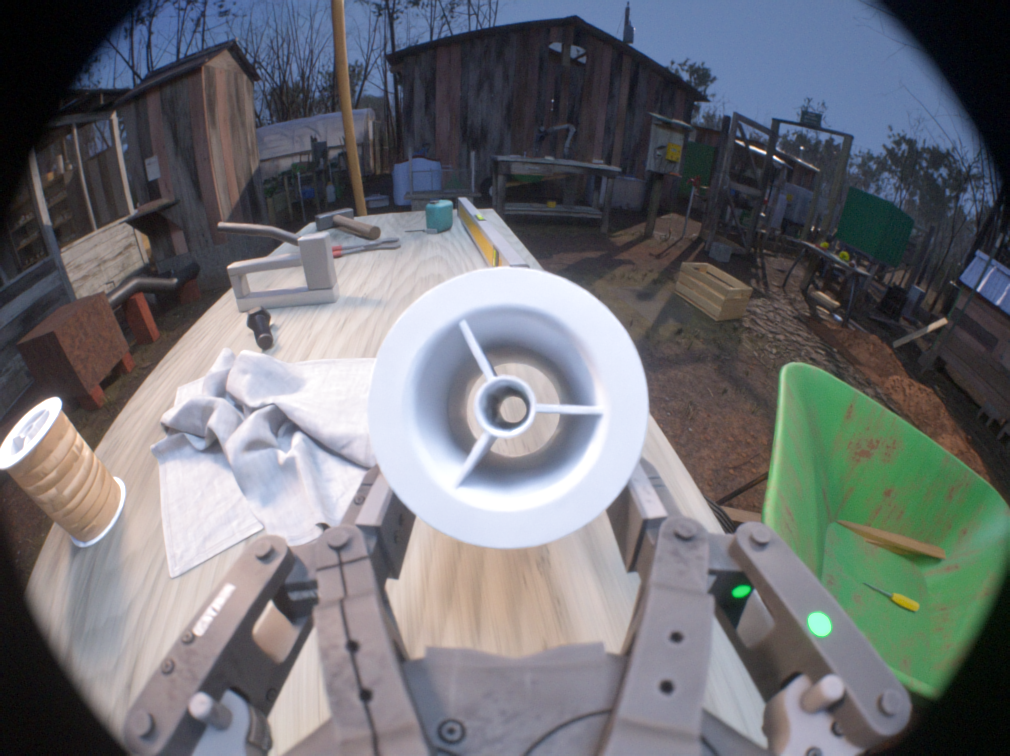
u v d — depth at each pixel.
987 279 1.279
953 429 1.266
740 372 1.748
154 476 0.197
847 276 2.882
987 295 1.260
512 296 0.092
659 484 0.093
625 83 4.872
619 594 0.174
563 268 2.813
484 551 0.195
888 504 0.514
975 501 0.347
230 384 0.253
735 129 2.794
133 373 1.444
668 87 4.947
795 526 0.359
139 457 0.207
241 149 2.215
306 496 0.202
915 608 0.349
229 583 0.052
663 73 4.770
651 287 2.641
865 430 0.555
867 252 3.274
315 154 5.210
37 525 0.552
